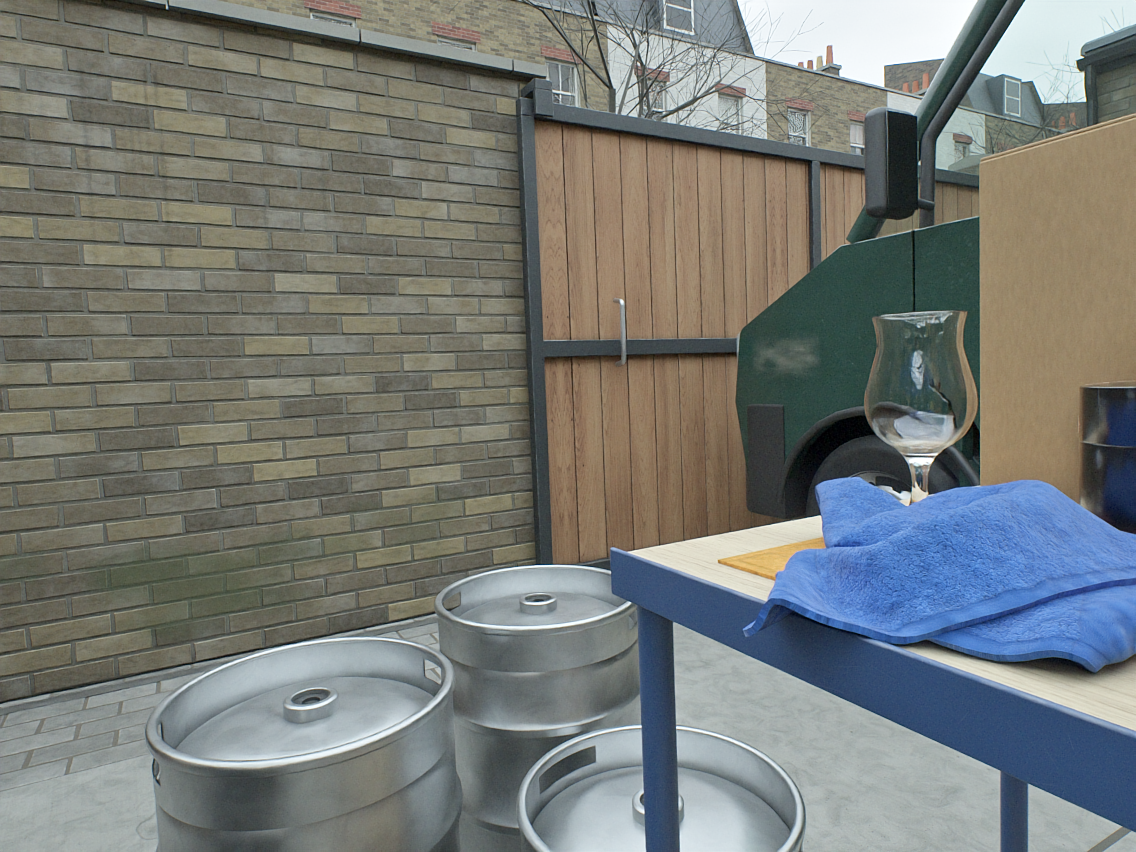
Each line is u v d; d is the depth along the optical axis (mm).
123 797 1676
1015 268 667
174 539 2432
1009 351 677
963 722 318
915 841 1410
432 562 2885
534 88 2887
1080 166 614
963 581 362
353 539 2728
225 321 2485
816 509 2725
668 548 575
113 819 1591
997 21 2050
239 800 791
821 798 1562
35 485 2238
